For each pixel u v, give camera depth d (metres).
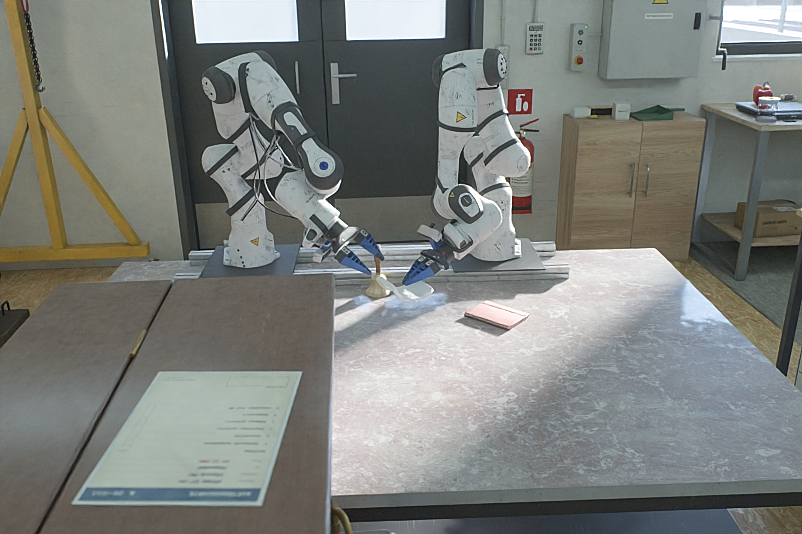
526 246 2.580
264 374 0.805
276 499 0.616
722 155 4.700
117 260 4.639
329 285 1.035
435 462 1.530
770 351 3.503
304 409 0.742
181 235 4.606
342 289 2.370
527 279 2.423
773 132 4.671
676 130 4.286
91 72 4.224
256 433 0.702
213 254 2.549
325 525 0.587
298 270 2.417
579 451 1.558
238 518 0.595
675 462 1.519
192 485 0.632
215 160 2.323
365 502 1.447
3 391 0.783
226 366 0.826
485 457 1.543
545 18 4.312
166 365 0.830
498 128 2.289
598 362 1.908
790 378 3.271
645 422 1.654
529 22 4.313
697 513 2.127
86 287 1.041
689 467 1.503
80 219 4.526
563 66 4.420
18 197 4.448
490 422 1.662
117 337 0.896
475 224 2.093
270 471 0.649
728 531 2.057
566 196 4.532
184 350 0.862
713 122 4.548
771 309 3.931
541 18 4.310
